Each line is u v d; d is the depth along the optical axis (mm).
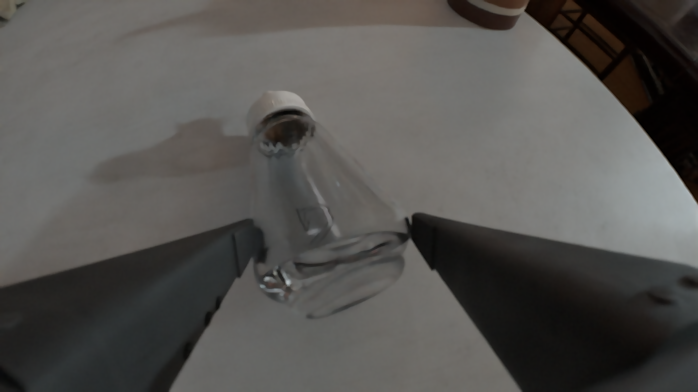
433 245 91
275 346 131
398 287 146
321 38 229
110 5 266
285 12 246
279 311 139
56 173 166
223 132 184
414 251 155
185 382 119
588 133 201
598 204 172
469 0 238
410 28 241
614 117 213
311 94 200
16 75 216
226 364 125
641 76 1418
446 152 183
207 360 125
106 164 171
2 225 145
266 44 224
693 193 1017
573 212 168
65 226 149
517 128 196
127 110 192
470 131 192
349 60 217
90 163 171
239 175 171
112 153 175
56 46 235
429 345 133
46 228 147
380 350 132
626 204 173
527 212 167
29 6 292
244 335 132
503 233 70
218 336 131
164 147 178
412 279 148
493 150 186
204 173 170
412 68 217
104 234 149
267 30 233
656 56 262
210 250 72
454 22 252
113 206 158
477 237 69
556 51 249
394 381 125
